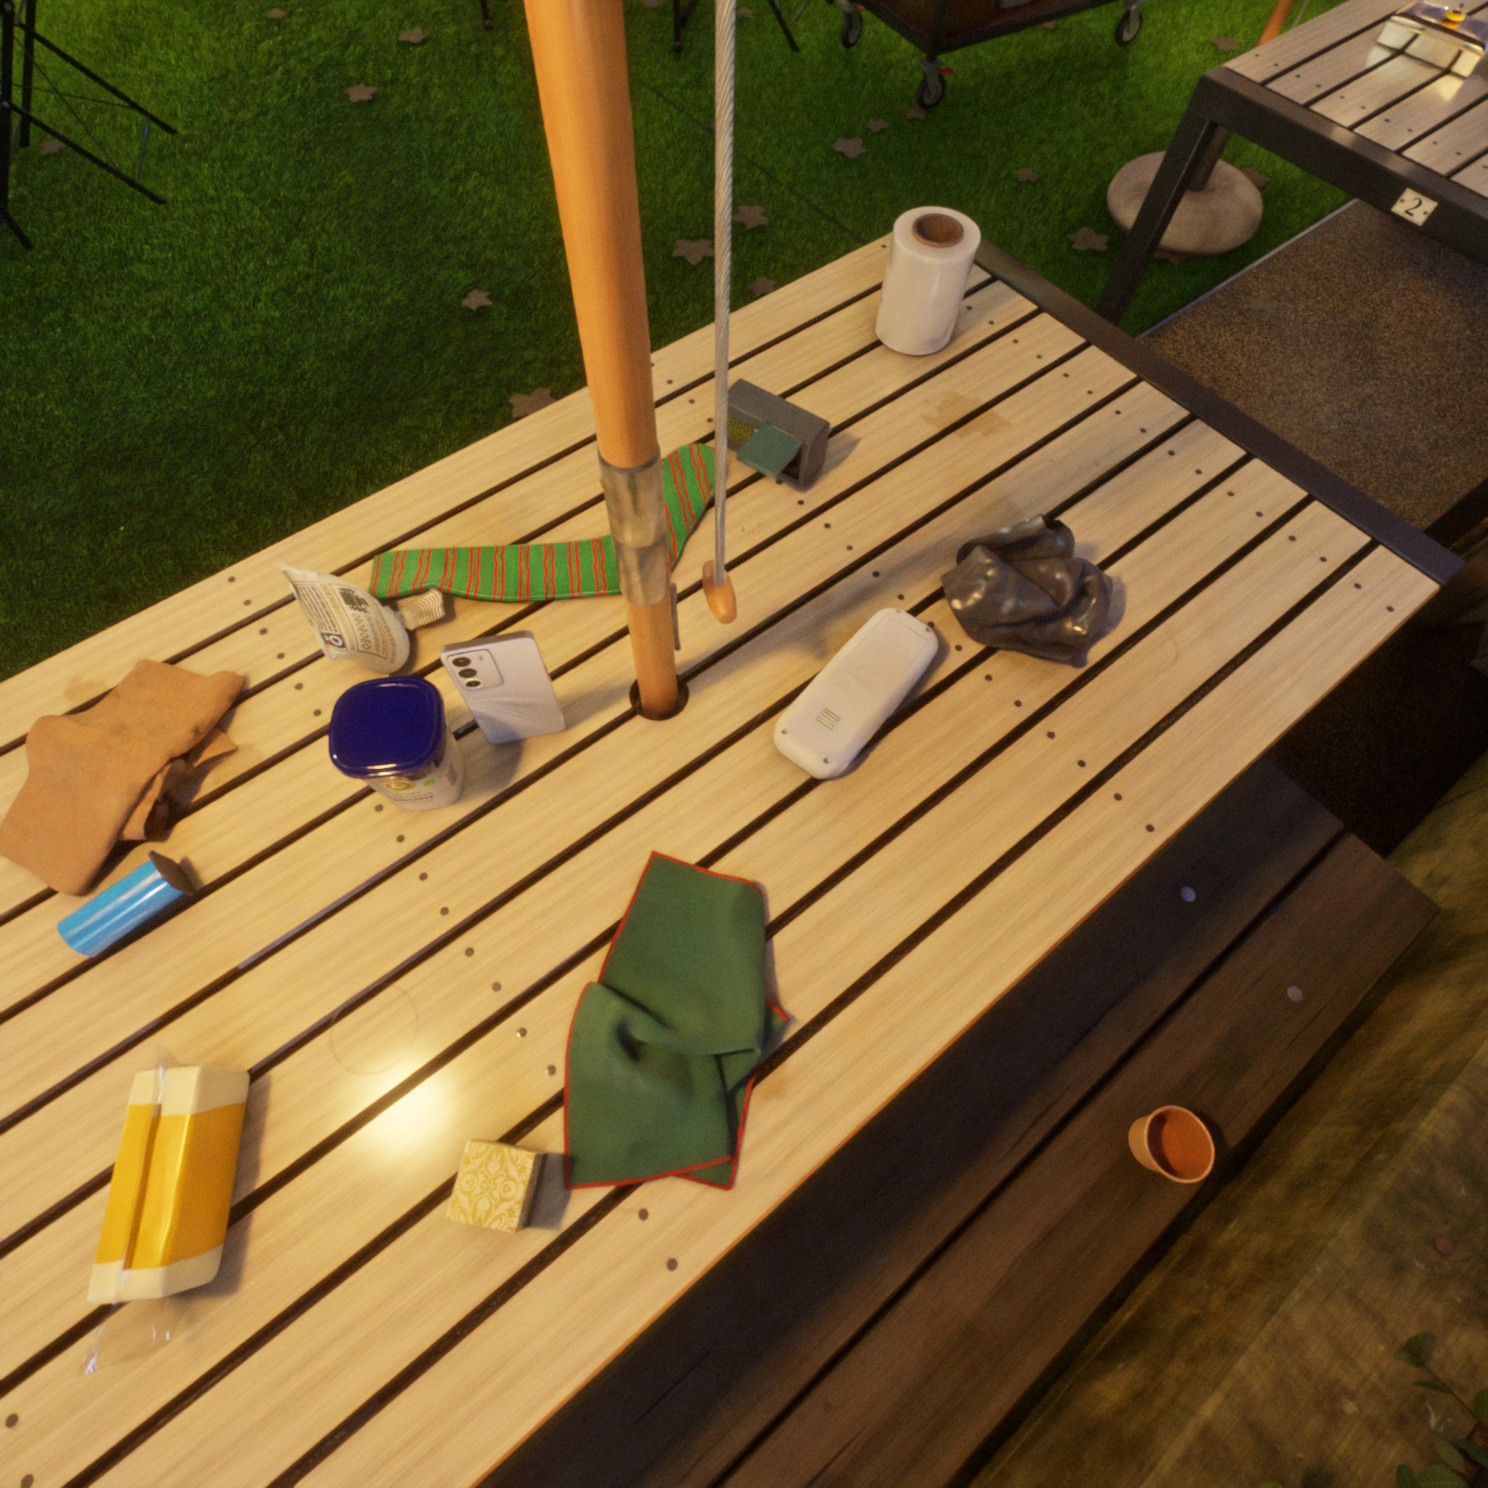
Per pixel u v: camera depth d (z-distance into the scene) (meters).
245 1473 0.537
